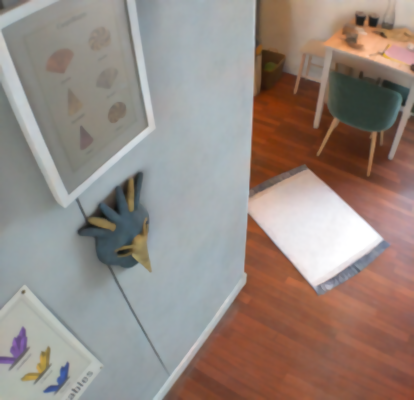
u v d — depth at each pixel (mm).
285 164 2565
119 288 859
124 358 1044
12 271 538
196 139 891
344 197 2328
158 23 598
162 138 764
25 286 575
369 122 2125
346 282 1911
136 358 1125
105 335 888
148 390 1369
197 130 877
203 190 1046
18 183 488
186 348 1569
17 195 495
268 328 1771
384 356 1604
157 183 820
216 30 760
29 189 511
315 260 2012
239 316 1827
